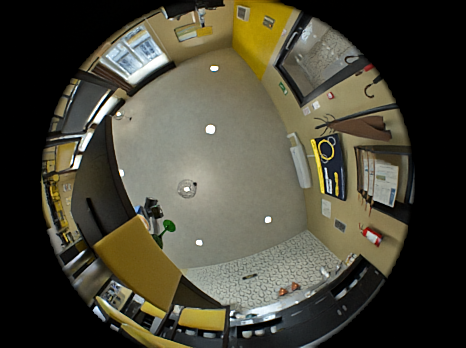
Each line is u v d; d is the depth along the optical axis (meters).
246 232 2.534
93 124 1.366
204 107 2.014
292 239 2.545
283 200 2.390
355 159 0.707
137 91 1.778
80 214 0.176
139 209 0.352
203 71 1.799
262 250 2.663
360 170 0.660
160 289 0.125
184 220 2.474
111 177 0.145
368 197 0.483
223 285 1.930
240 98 1.975
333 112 0.764
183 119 2.056
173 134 2.114
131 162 2.204
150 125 2.050
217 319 0.313
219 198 2.370
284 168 2.256
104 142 0.131
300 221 2.512
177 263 2.799
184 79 1.835
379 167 0.277
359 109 0.361
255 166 2.250
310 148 1.597
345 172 0.949
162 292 0.123
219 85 1.904
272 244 2.629
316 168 1.627
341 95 0.492
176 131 2.103
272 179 2.300
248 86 1.906
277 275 1.708
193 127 2.096
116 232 0.113
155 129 2.076
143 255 0.147
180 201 2.385
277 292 1.285
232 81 1.880
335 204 1.295
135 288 0.079
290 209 2.436
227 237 2.558
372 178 0.408
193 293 0.210
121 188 0.164
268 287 1.499
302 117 1.416
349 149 0.763
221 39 1.184
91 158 0.135
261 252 2.649
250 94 1.951
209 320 0.305
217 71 1.809
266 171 2.269
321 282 0.932
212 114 2.048
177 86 1.872
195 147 2.175
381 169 0.255
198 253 2.676
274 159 2.222
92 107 0.145
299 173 2.004
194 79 1.848
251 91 1.934
